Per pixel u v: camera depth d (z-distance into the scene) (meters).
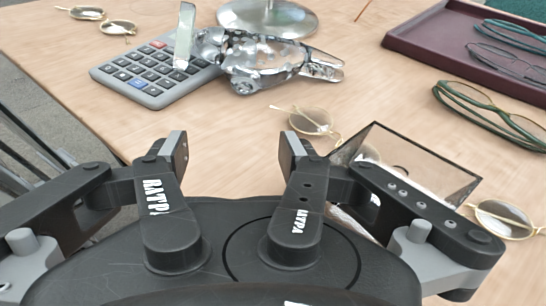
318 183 0.095
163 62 0.331
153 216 0.072
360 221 0.117
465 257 0.077
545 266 0.227
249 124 0.300
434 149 0.296
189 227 0.069
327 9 0.478
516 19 0.455
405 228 0.093
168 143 0.135
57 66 0.336
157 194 0.085
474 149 0.300
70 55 0.351
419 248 0.085
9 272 0.071
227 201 0.093
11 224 0.077
